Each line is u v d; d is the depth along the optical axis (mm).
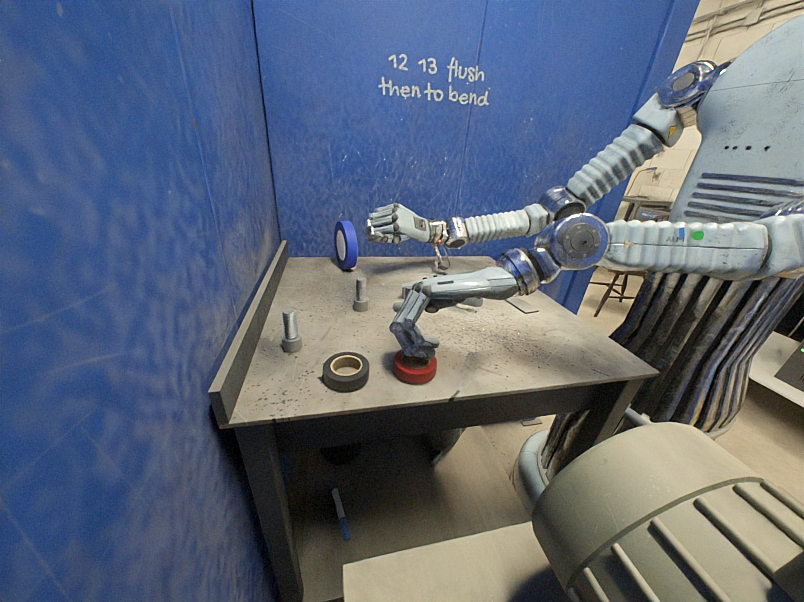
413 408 451
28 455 139
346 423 436
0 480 127
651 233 334
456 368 447
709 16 2990
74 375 166
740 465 210
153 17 256
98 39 193
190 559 283
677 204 623
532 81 776
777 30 478
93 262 182
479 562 314
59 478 154
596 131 874
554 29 732
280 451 433
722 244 328
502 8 691
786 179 476
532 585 300
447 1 664
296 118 705
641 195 3545
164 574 241
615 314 2635
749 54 503
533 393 497
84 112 180
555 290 1125
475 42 710
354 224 849
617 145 690
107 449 187
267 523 450
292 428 417
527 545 331
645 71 825
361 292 570
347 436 449
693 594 163
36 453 143
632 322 717
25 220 142
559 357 490
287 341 443
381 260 868
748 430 1520
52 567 149
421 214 878
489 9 687
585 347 523
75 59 174
